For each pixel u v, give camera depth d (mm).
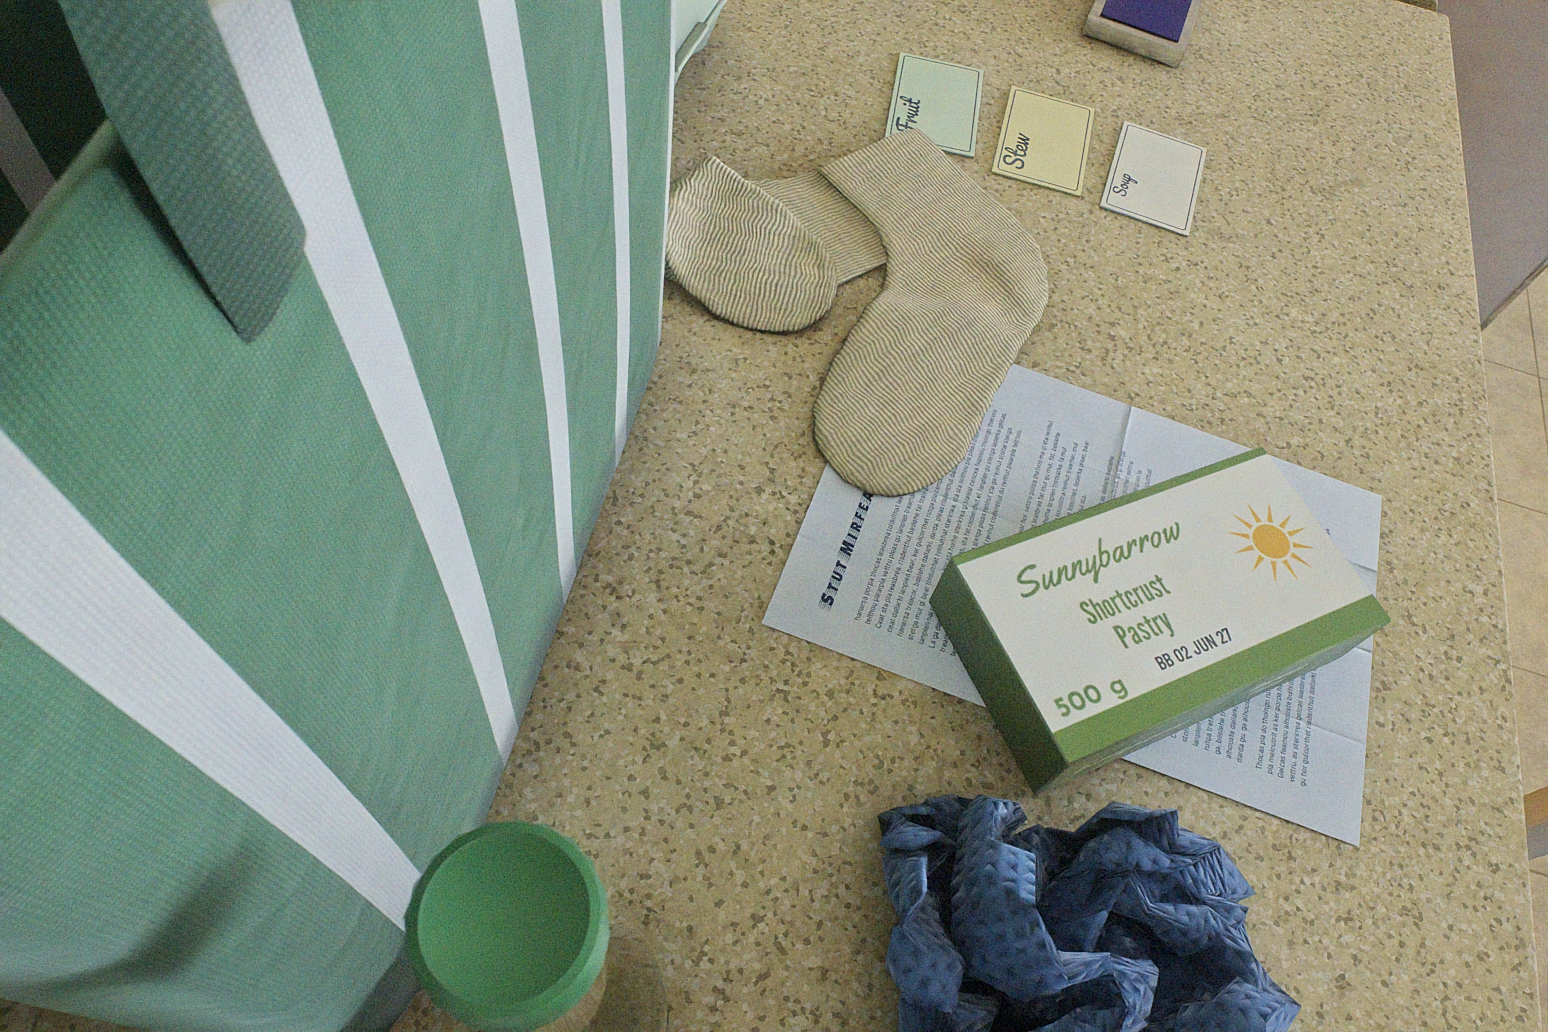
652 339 436
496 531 275
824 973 348
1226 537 407
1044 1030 305
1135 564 396
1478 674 434
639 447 441
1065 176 553
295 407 159
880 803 378
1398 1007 363
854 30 597
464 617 267
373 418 186
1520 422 1764
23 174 313
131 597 132
